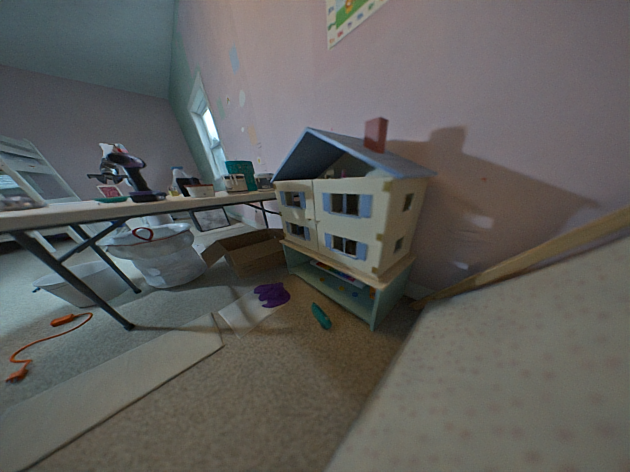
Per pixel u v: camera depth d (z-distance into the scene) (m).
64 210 0.474
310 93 0.806
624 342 0.189
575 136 0.366
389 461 0.246
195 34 1.358
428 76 0.493
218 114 1.671
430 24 0.449
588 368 0.191
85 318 0.818
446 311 0.518
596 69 0.323
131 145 2.843
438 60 0.466
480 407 0.231
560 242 0.386
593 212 0.388
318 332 0.685
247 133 1.406
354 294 0.801
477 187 0.514
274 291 0.860
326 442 0.398
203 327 0.731
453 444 0.215
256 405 0.470
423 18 0.454
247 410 0.461
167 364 0.586
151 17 1.507
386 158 0.462
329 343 0.637
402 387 0.355
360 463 0.268
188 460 0.382
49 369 0.591
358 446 0.294
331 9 0.599
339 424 0.427
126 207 0.538
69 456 0.396
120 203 0.609
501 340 0.302
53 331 0.751
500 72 0.402
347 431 0.414
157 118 2.937
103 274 0.903
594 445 0.146
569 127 0.367
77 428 0.437
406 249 0.685
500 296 0.415
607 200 0.370
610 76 0.317
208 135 2.460
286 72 0.858
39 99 2.193
